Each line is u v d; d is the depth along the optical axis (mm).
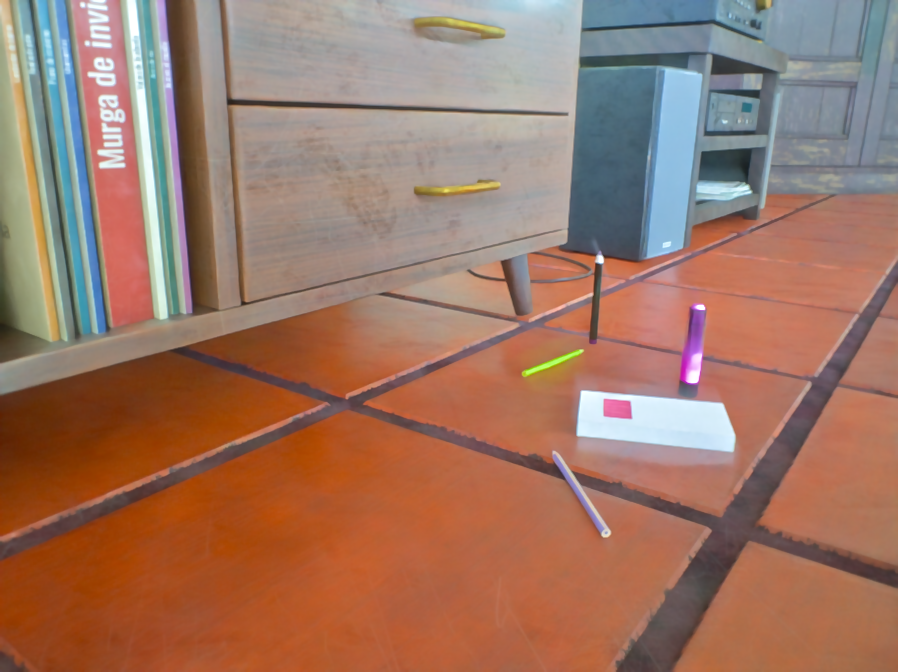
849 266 1401
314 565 436
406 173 680
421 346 859
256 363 790
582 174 1427
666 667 364
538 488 532
